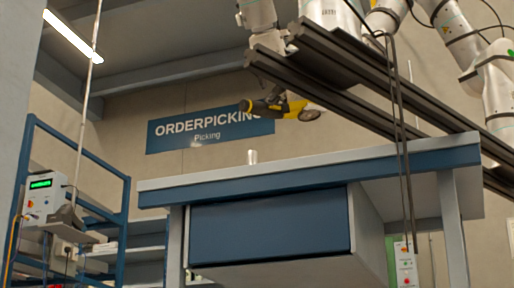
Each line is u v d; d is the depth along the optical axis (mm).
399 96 1019
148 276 5826
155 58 6172
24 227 2948
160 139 6427
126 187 4051
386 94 1190
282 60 1127
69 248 3254
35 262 3089
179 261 1567
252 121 6086
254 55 1088
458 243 1326
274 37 1695
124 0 5109
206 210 1554
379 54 1131
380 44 1778
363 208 1544
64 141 3482
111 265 6017
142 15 5499
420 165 1361
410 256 4321
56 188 2966
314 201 1454
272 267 1504
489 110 1759
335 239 1398
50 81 6038
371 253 1565
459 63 1915
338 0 1163
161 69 6220
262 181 1495
